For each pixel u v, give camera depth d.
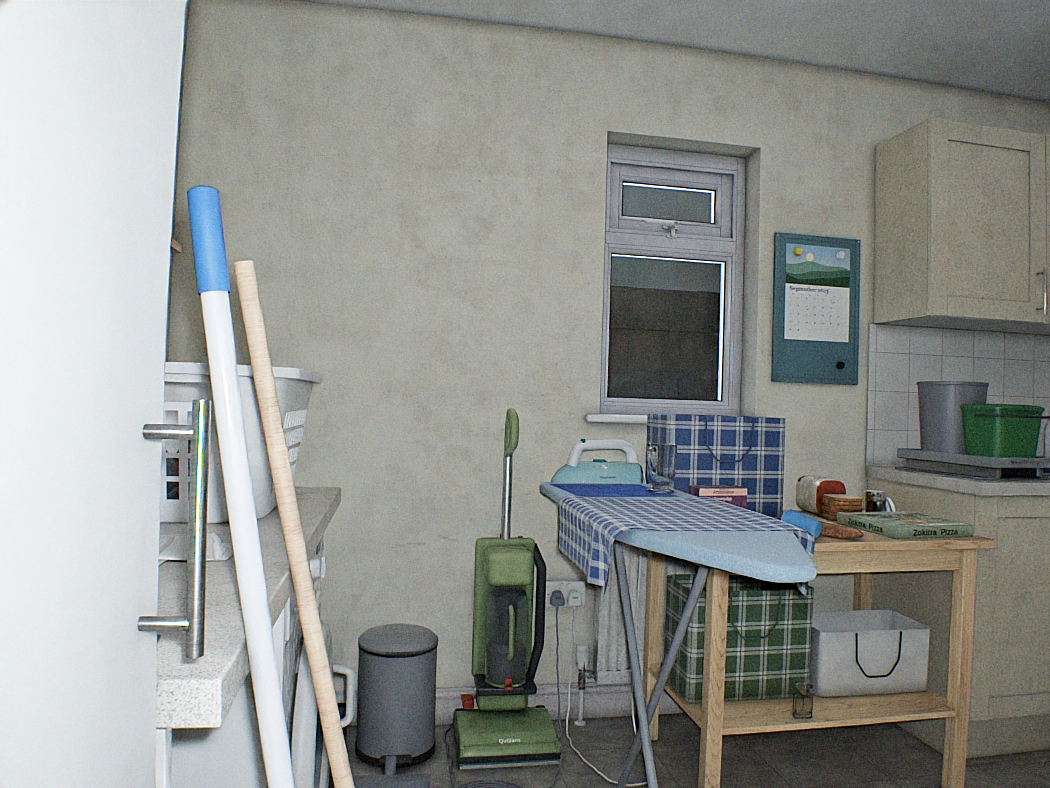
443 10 2.507
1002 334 2.938
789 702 2.155
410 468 2.516
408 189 2.524
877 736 2.484
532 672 2.459
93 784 0.403
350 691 1.617
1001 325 2.729
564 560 2.609
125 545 0.452
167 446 1.575
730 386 2.857
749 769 2.243
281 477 0.899
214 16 2.412
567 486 2.087
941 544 2.050
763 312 2.756
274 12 2.448
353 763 2.207
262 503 1.258
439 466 2.534
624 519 1.482
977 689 2.254
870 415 2.823
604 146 2.651
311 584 0.911
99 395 0.406
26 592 0.326
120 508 0.443
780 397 2.765
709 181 2.873
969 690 2.104
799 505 2.602
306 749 1.218
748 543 1.294
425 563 2.522
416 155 2.530
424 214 2.533
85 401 0.387
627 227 2.810
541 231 2.606
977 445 2.418
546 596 2.561
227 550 0.989
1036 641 2.304
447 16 2.547
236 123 2.423
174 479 1.176
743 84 2.752
